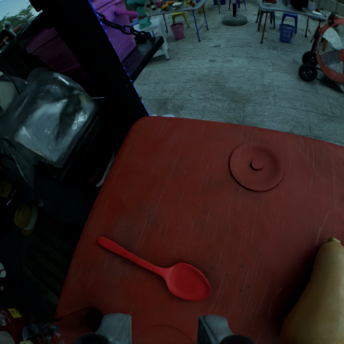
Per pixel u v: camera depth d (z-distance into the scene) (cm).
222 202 17.7
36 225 91.3
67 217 90.5
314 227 13.9
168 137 23.3
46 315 67.2
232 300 13.5
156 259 16.9
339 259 9.6
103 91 30.0
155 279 16.0
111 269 17.6
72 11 15.3
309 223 14.3
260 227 15.6
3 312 51.8
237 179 18.1
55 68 35.4
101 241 18.7
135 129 25.7
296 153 17.6
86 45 20.1
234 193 17.7
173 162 21.3
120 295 16.1
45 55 30.3
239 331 12.0
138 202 20.2
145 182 21.2
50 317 66.3
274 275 13.4
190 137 22.3
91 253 19.0
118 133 58.9
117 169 23.2
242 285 13.8
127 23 37.9
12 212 108.8
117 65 27.5
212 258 15.6
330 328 6.0
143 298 15.4
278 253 14.1
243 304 13.0
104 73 25.4
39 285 73.1
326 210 14.1
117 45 38.4
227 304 13.4
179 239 17.2
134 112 36.5
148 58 42.9
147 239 18.1
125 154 24.0
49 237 84.6
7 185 125.4
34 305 71.1
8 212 110.7
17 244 93.6
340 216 13.4
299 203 15.4
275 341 10.5
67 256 79.9
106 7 28.1
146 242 17.9
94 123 33.2
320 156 16.5
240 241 15.6
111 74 26.9
